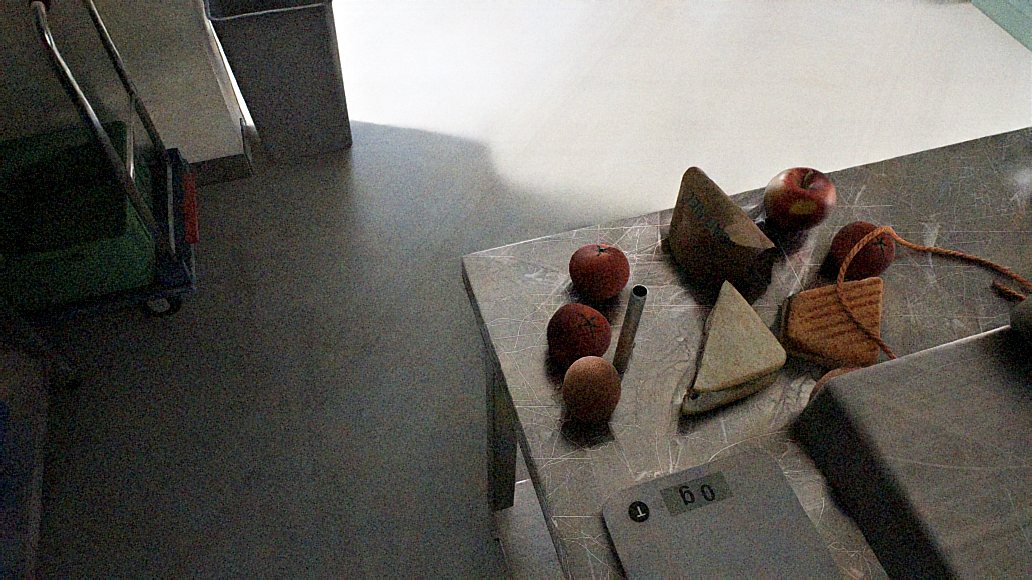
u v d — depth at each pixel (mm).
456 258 1922
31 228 1741
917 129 2299
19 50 1611
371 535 1470
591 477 641
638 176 2133
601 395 627
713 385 652
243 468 1549
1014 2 2563
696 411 675
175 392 1656
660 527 598
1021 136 943
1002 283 791
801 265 798
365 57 2450
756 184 2126
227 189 2053
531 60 2465
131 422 1607
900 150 2236
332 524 1481
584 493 632
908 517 203
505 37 2543
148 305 1730
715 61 2491
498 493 1237
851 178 886
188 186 1804
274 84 1901
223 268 1879
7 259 1477
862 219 844
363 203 2035
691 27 2613
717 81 2423
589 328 675
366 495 1520
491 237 1970
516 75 2412
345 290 1847
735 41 2567
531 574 1240
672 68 2460
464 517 1498
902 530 207
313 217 1997
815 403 234
